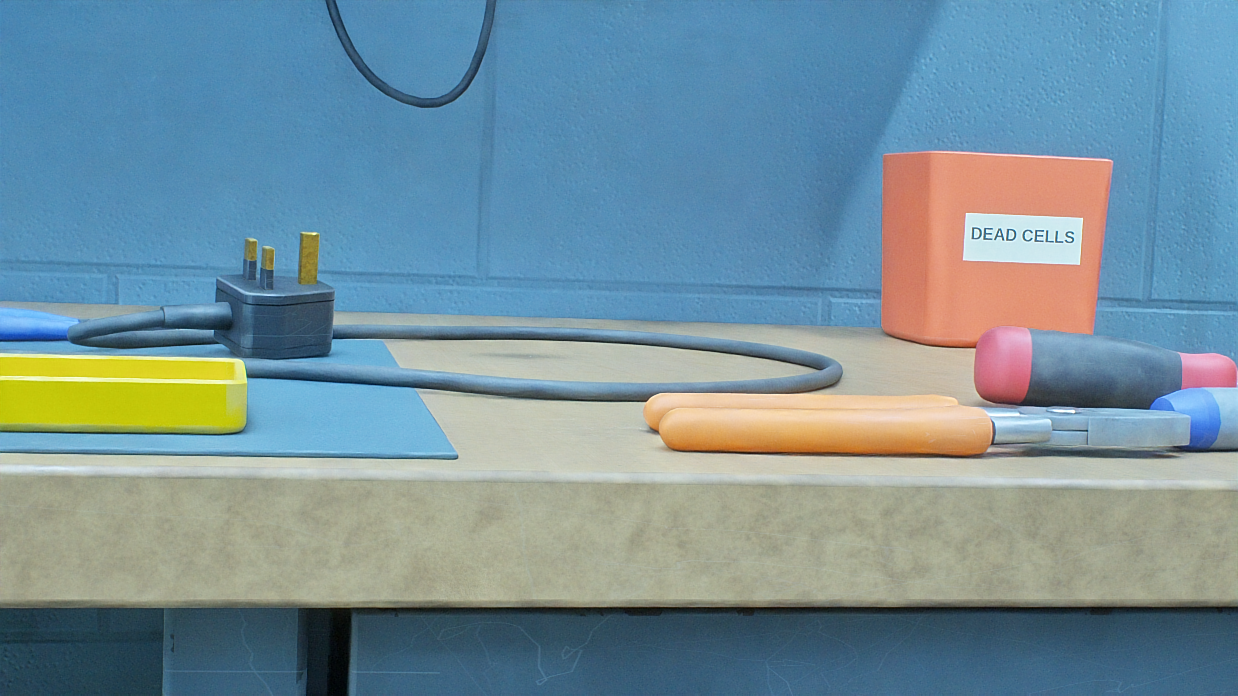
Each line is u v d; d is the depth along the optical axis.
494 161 1.116
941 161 0.993
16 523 0.460
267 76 1.086
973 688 0.546
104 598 0.466
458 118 1.110
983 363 0.691
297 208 1.096
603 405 0.650
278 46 1.085
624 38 1.124
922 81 1.164
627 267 1.138
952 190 0.994
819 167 1.156
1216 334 1.219
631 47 1.126
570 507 0.487
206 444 0.496
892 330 1.065
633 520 0.490
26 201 1.066
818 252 1.161
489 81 1.111
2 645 1.087
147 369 0.572
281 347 0.748
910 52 1.160
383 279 1.110
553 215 1.126
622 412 0.631
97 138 1.070
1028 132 1.180
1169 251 1.207
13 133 1.061
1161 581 0.522
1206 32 1.198
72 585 0.464
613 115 1.128
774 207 1.153
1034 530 0.513
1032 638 0.549
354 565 0.477
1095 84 1.186
